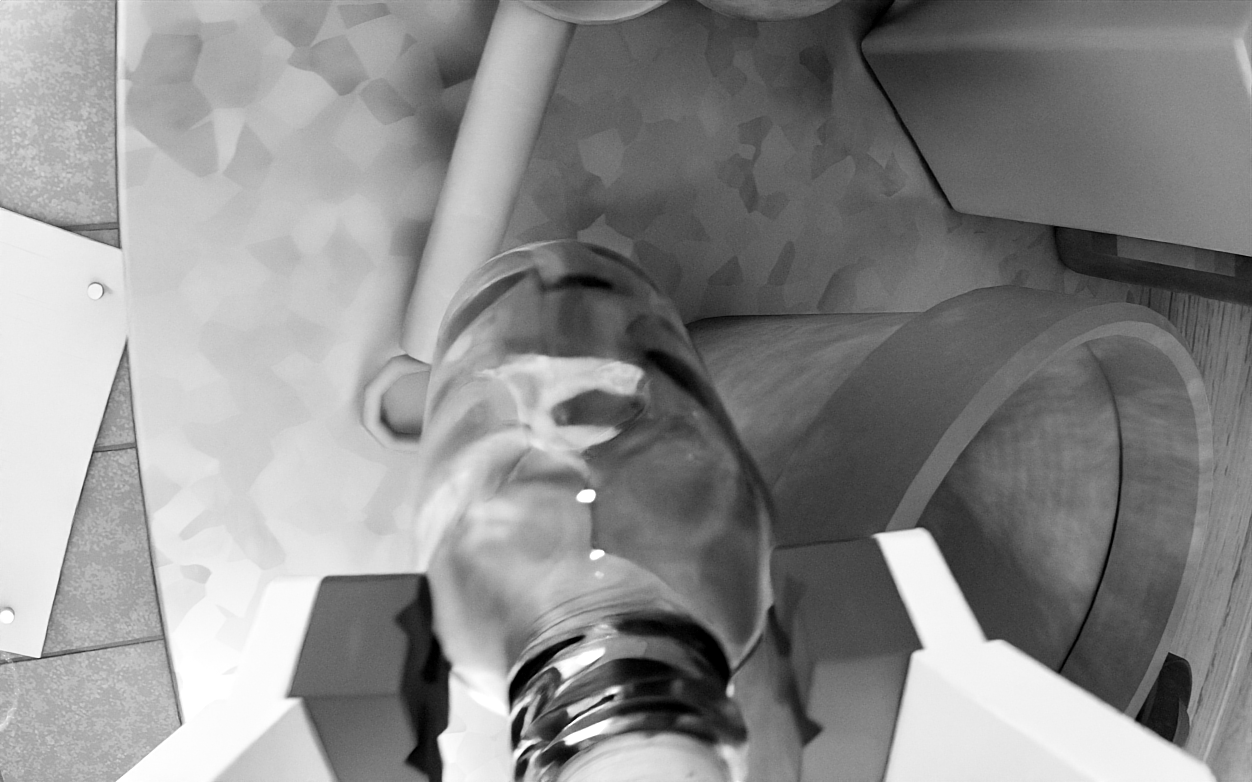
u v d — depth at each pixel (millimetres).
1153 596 220
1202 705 399
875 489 145
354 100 201
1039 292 174
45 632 937
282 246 201
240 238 195
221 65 183
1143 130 217
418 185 214
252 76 188
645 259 253
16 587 909
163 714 1047
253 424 206
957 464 258
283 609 77
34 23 806
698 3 242
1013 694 64
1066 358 203
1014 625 241
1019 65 230
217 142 187
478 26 212
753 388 198
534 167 229
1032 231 344
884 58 268
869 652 70
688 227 258
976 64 242
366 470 224
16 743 948
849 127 281
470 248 200
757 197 268
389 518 230
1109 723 60
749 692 157
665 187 251
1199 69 187
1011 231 337
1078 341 156
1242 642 381
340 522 223
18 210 844
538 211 233
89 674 986
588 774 65
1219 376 386
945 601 75
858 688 72
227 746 63
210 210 190
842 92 276
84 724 993
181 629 207
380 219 211
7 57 799
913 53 257
